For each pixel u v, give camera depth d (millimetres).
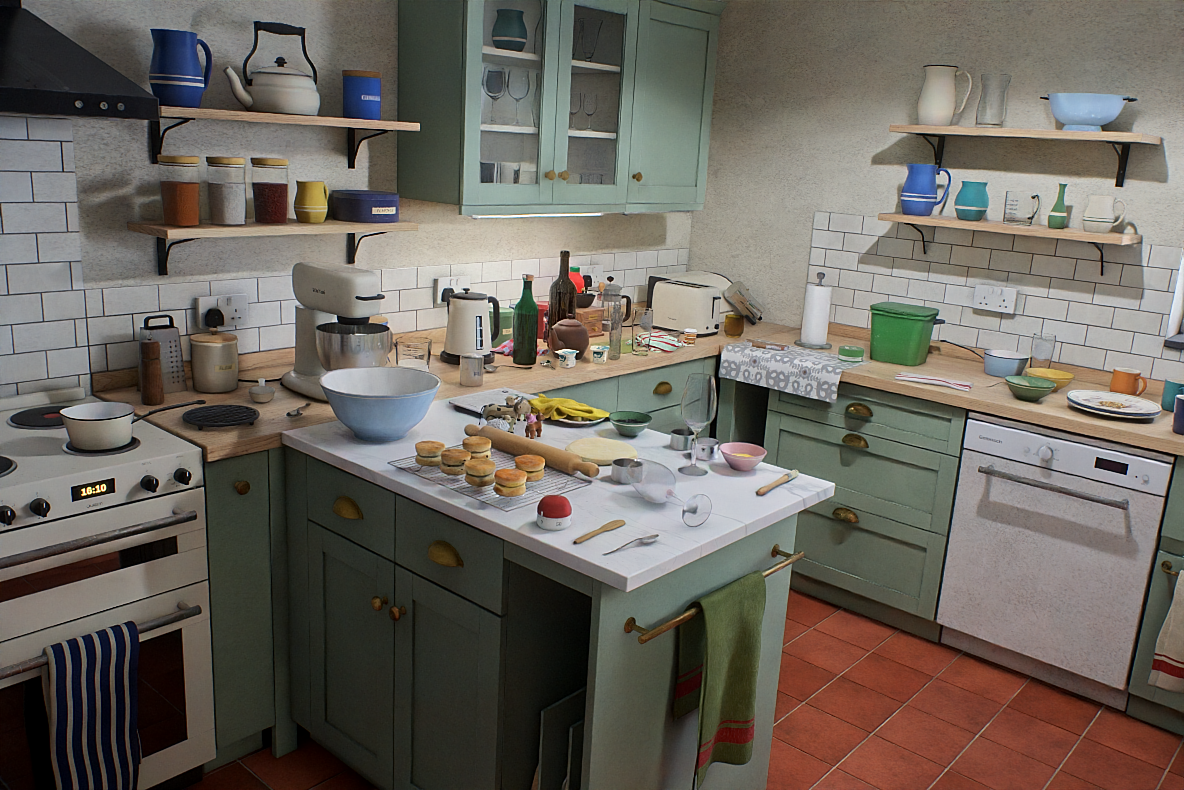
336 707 2474
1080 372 3499
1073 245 3457
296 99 2680
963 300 3742
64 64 2067
